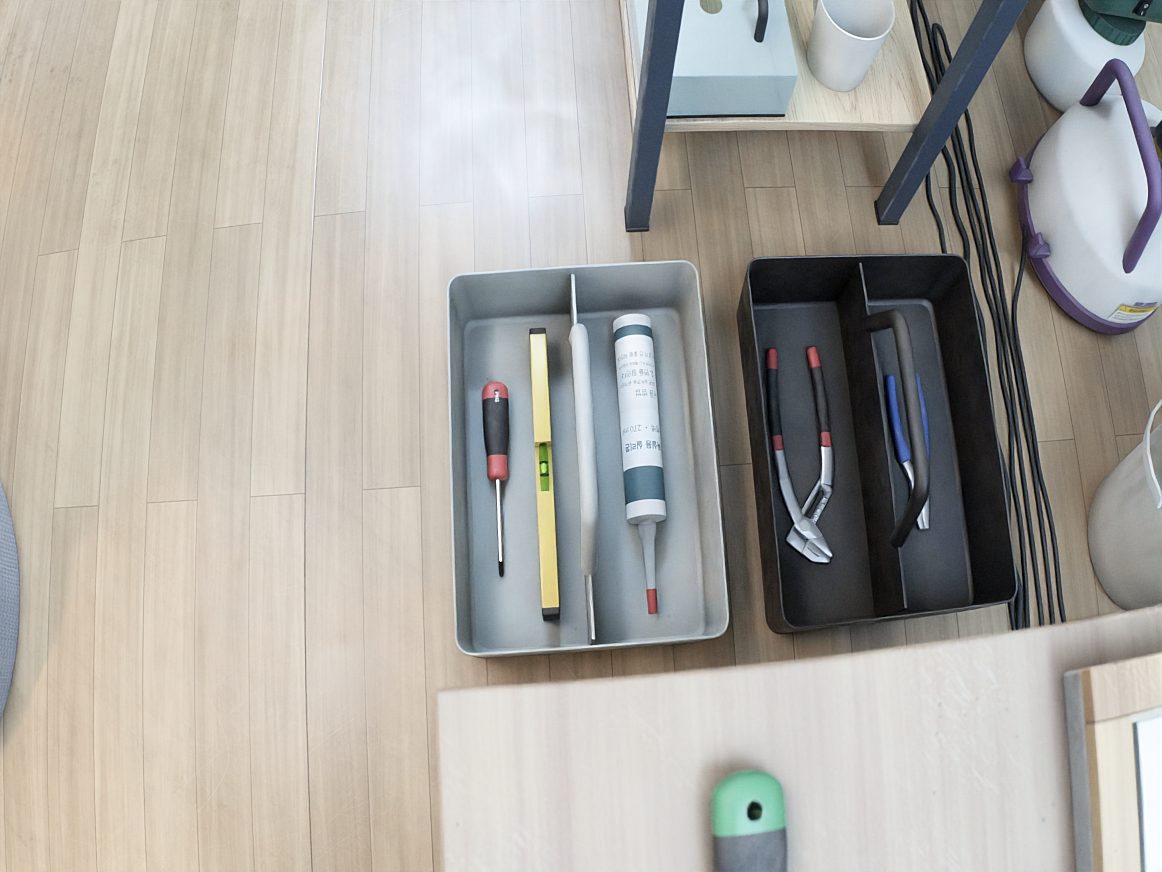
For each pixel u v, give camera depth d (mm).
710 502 1027
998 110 1244
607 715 347
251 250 1182
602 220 1191
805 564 1083
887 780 340
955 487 1105
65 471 1110
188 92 1246
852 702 347
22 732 1028
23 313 1164
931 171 1215
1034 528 1095
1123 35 1085
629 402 1083
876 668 350
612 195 1200
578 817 338
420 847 1008
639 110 961
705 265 1176
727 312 1161
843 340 1144
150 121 1235
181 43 1268
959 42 1273
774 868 318
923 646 353
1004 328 1153
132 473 1110
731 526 1097
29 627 1061
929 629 1066
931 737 344
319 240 1185
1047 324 1162
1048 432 1125
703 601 1070
